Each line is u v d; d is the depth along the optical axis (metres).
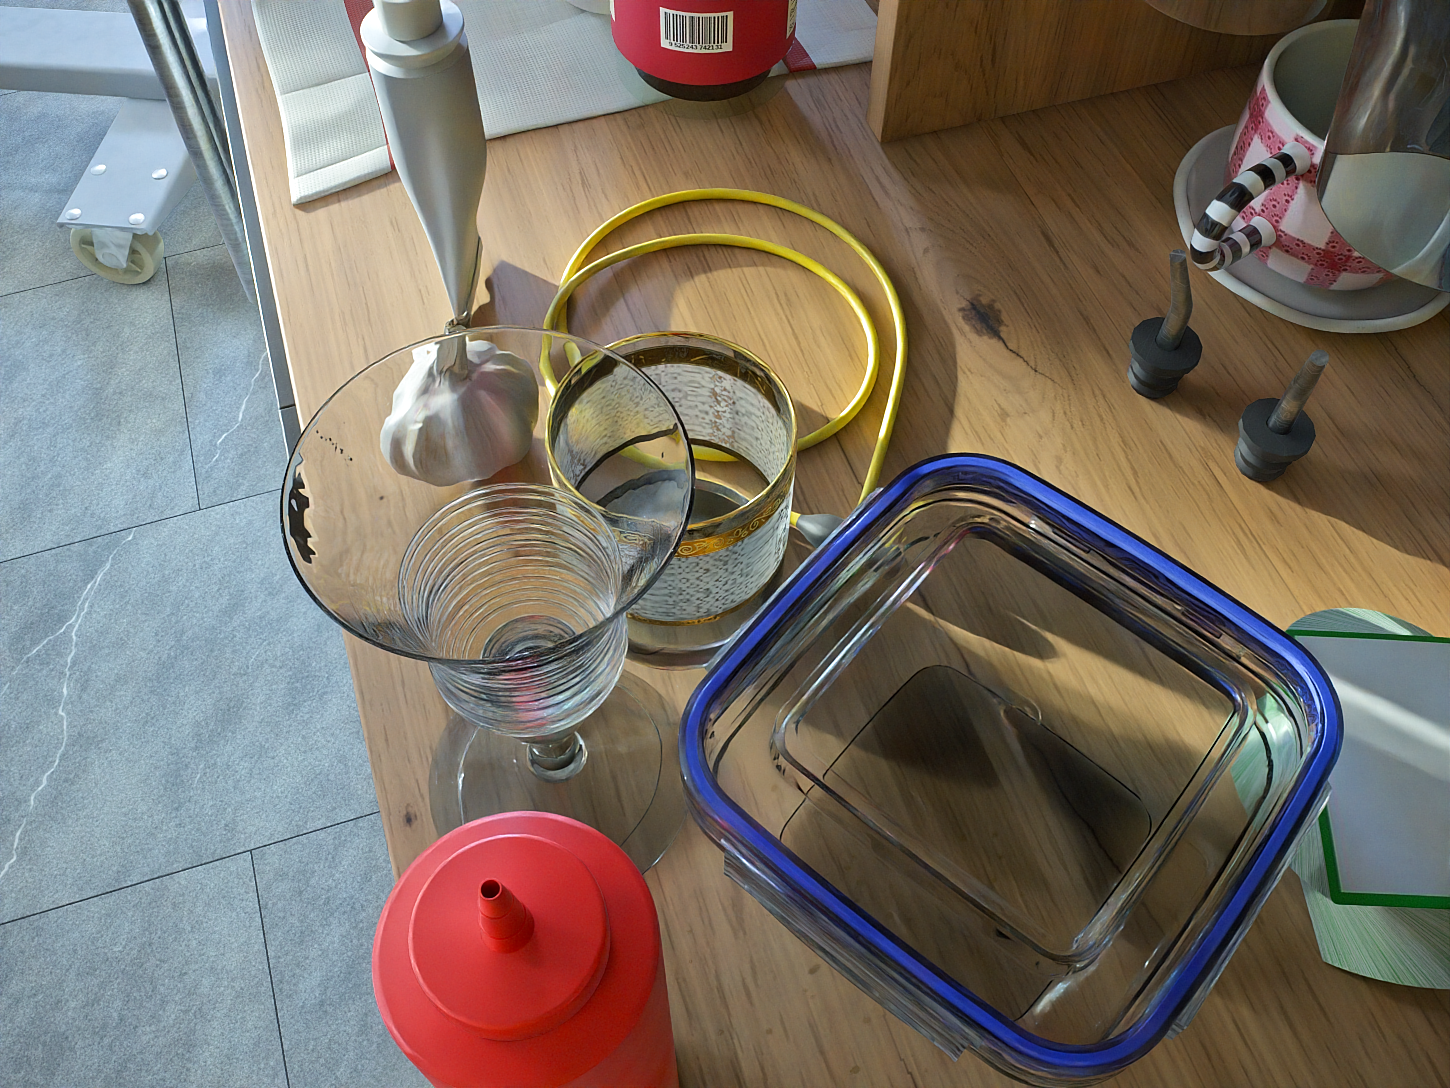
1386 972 0.392
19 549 1.546
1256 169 0.494
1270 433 0.488
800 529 0.483
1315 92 0.566
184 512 1.578
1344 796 0.386
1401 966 0.389
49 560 1.538
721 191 0.585
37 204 1.869
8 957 1.283
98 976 1.275
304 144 0.604
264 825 1.363
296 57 0.639
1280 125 0.506
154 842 1.351
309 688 1.451
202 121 0.956
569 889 0.244
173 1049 1.238
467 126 0.466
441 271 0.508
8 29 1.774
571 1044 0.239
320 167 0.595
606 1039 0.240
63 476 1.605
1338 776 0.389
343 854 1.348
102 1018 1.253
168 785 1.386
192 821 1.364
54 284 1.782
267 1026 1.252
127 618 1.496
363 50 0.643
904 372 0.529
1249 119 0.528
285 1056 1.237
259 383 1.689
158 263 1.753
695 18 0.565
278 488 1.599
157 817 1.366
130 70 1.728
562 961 0.237
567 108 0.619
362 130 0.611
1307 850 0.381
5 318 1.747
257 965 1.284
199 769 1.396
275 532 1.563
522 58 0.641
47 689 1.446
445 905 0.242
